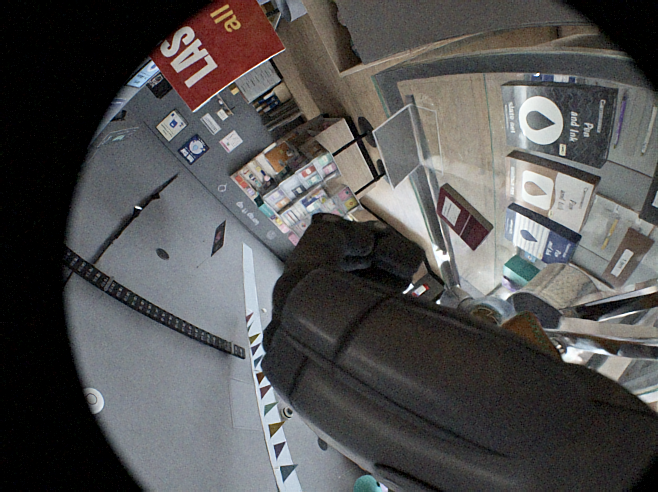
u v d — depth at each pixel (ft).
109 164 5.918
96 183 4.952
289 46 7.734
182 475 3.213
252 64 0.934
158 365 4.570
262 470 5.165
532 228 1.710
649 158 1.022
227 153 14.311
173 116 10.826
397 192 10.300
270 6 4.466
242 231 17.237
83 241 3.840
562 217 1.373
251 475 4.742
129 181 6.925
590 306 0.629
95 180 4.931
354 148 9.364
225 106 12.115
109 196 5.464
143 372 4.027
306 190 8.135
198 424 4.546
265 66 10.771
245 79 10.666
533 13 0.323
